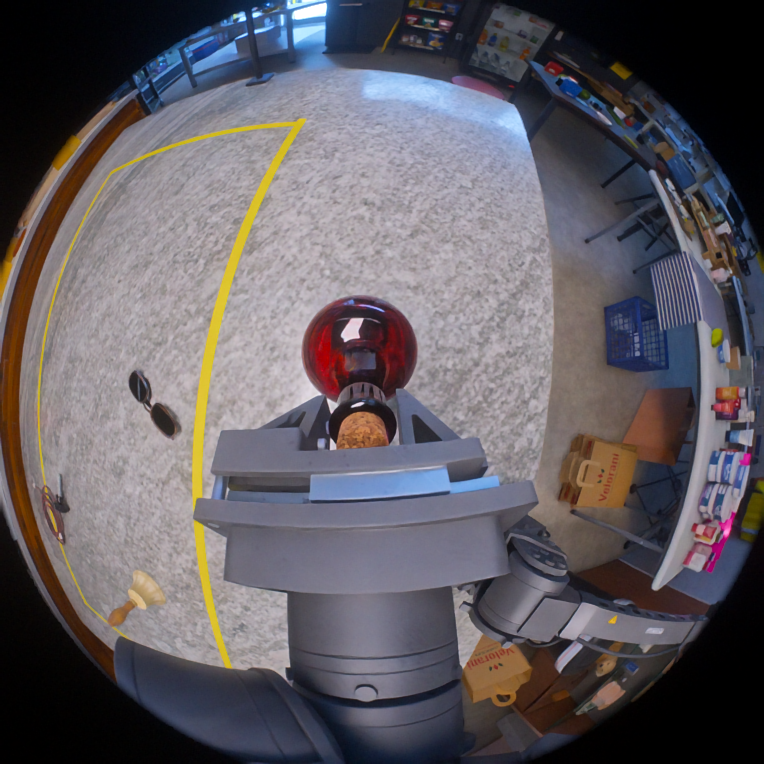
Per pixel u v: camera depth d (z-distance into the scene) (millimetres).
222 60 833
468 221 362
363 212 347
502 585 192
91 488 283
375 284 345
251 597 311
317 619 57
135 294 309
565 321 1206
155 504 302
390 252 349
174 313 317
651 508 1265
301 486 88
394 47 1117
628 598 741
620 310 1107
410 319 347
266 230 334
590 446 1052
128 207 305
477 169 370
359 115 356
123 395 303
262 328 330
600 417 1212
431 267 353
